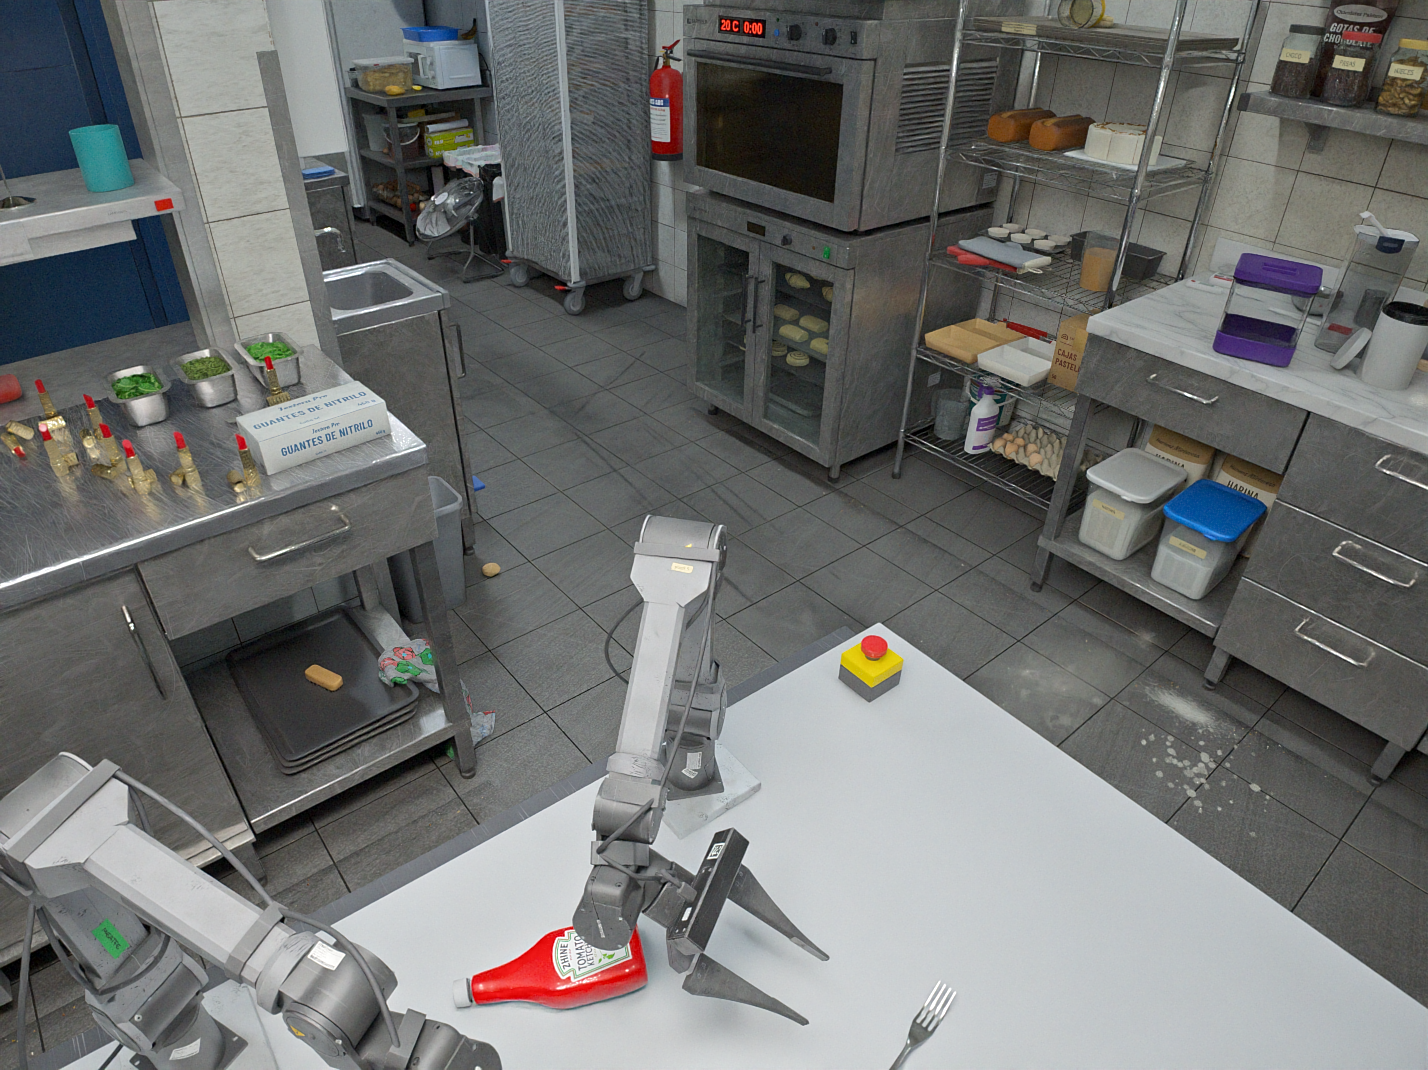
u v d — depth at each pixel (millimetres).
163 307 3303
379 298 2580
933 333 2975
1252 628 2172
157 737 1529
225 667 2102
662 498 3131
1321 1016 931
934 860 1109
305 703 1945
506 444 3447
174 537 1361
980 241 2724
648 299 4811
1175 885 1075
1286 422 1942
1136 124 2451
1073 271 2940
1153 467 2501
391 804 2023
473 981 940
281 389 1713
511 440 3474
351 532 1575
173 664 1490
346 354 2268
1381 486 1829
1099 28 2442
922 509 3091
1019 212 3018
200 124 1631
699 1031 929
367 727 1894
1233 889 1069
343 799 2031
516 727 2230
